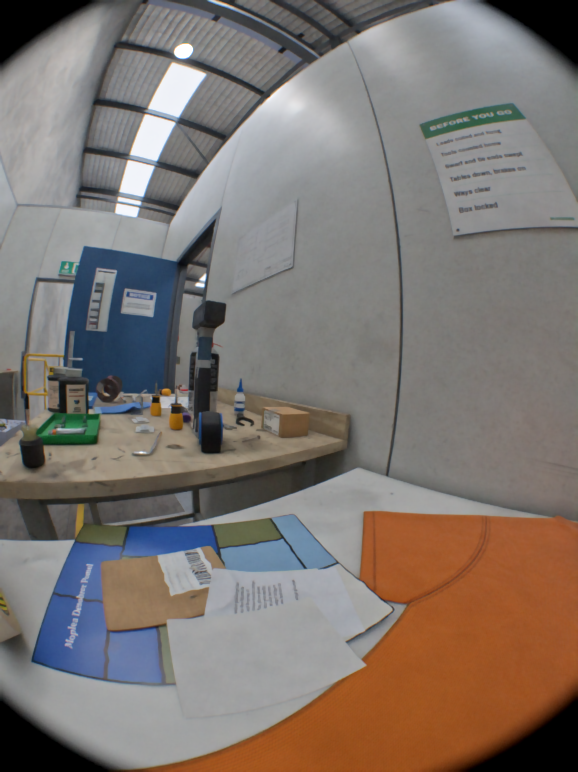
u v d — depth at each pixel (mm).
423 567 187
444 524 263
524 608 79
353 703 51
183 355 2851
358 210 528
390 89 355
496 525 228
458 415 369
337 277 590
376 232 494
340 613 142
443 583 155
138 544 201
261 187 913
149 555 189
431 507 323
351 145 520
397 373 469
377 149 454
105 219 2263
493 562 160
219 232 1239
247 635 116
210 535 250
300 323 693
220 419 410
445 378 391
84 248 1378
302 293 689
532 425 260
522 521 213
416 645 92
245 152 1119
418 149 365
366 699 53
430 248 398
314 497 377
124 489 246
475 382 346
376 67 351
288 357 730
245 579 182
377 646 101
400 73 298
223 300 1104
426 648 86
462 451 357
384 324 492
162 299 1943
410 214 421
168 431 488
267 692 65
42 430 304
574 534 129
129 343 1791
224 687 64
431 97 273
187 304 2814
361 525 292
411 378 445
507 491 279
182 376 2864
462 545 208
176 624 112
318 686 70
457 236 349
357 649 102
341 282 580
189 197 2161
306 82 672
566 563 95
